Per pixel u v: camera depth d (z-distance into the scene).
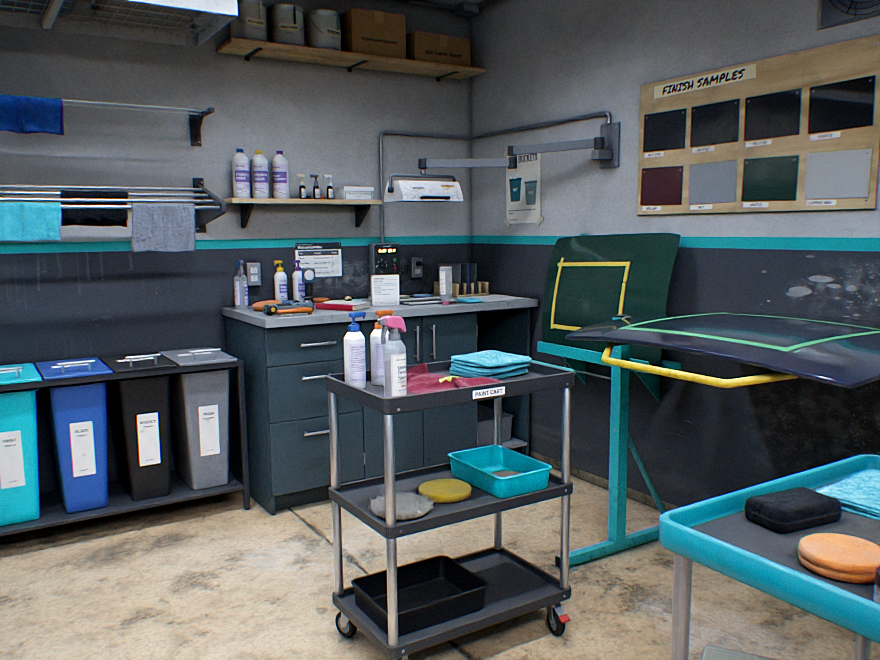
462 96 4.430
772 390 2.942
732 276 3.051
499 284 4.376
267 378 3.363
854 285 2.636
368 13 3.825
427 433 3.841
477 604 2.320
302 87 3.917
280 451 3.432
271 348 3.352
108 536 3.251
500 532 2.713
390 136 4.215
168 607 2.633
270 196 3.895
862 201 2.576
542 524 3.335
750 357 1.957
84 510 3.225
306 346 3.394
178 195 3.467
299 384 3.442
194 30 3.332
